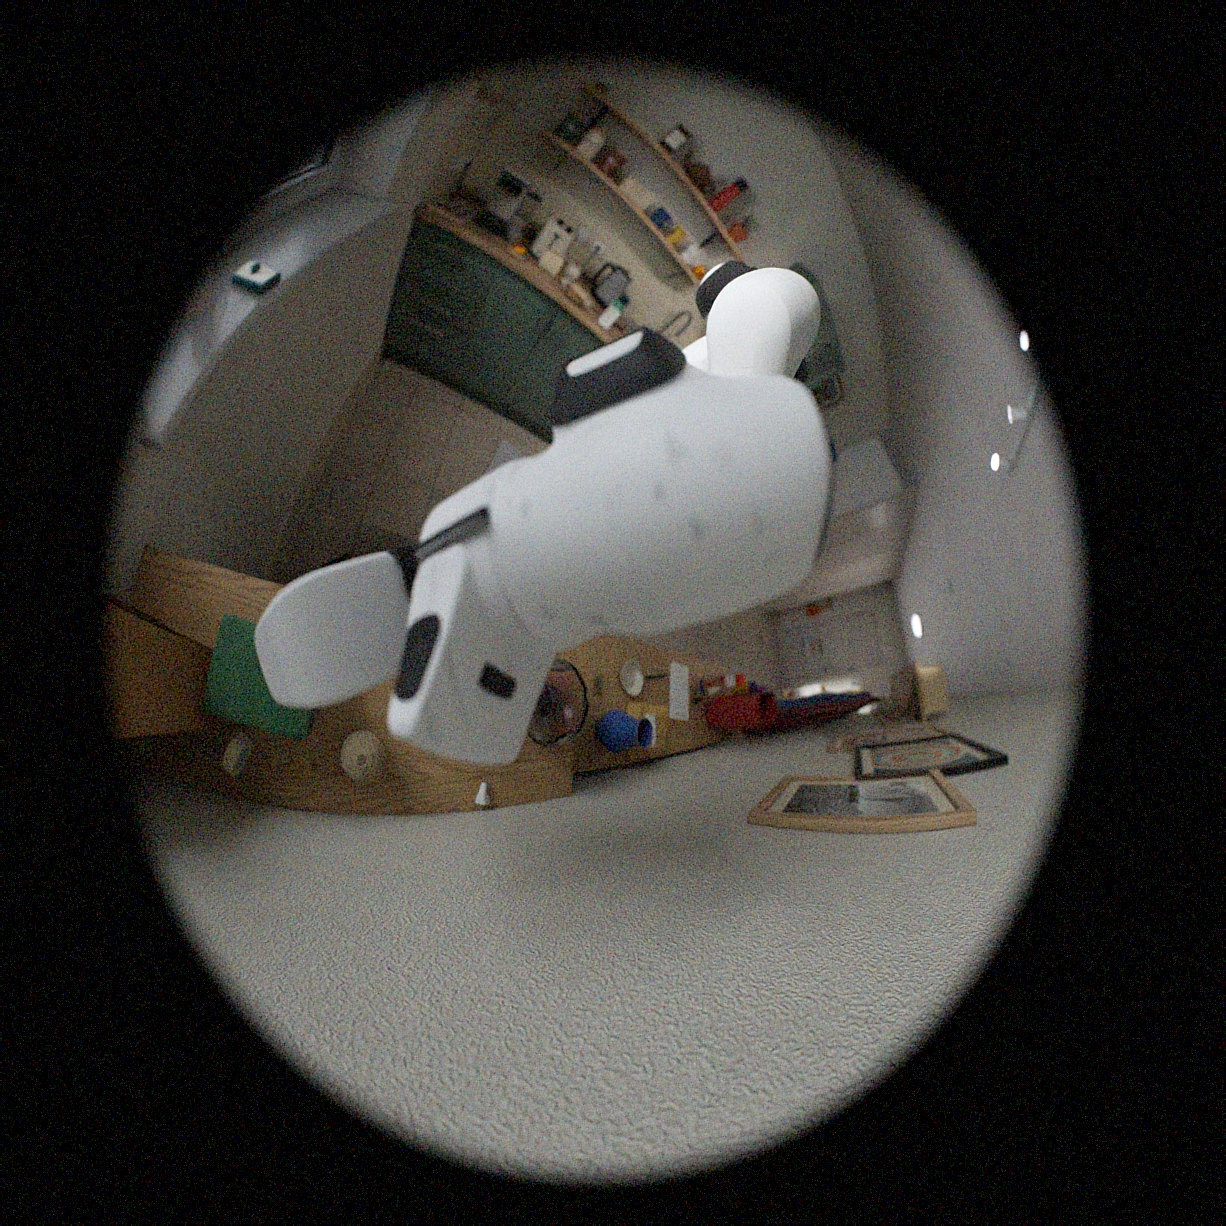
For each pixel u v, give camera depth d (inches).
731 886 8.88
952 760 12.14
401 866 9.05
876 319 41.22
